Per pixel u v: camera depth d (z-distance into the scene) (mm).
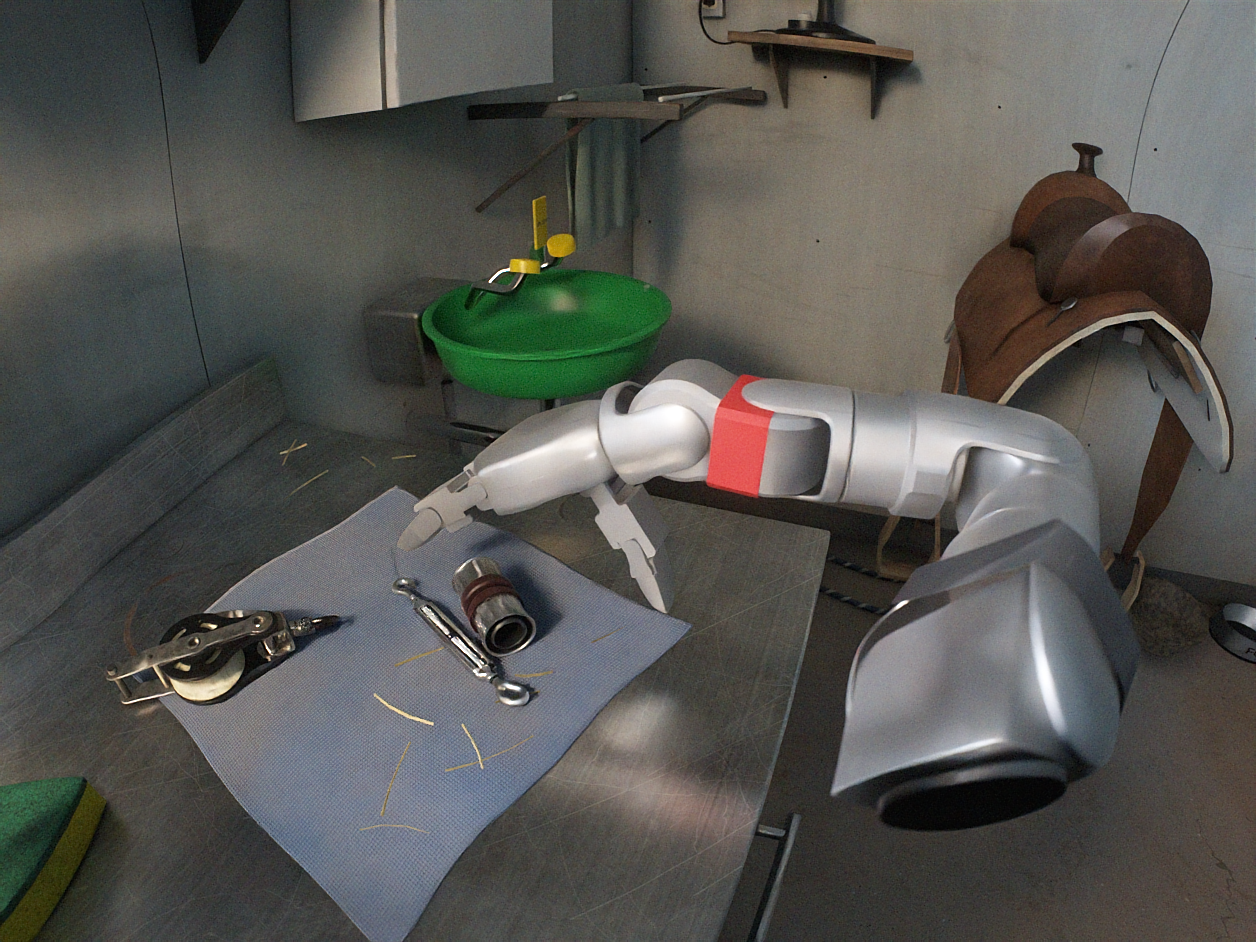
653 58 1510
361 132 779
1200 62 1066
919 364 1672
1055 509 237
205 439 632
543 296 982
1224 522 1498
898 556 1928
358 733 401
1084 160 1149
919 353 1659
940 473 324
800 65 1406
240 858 311
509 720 417
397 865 324
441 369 918
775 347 1792
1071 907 976
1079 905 977
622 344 754
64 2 400
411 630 481
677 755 396
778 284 1704
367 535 571
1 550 411
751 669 453
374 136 804
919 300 1593
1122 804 1140
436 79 663
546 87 1187
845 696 1514
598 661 459
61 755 348
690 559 549
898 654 199
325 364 825
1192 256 803
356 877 313
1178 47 1066
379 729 405
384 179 847
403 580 516
